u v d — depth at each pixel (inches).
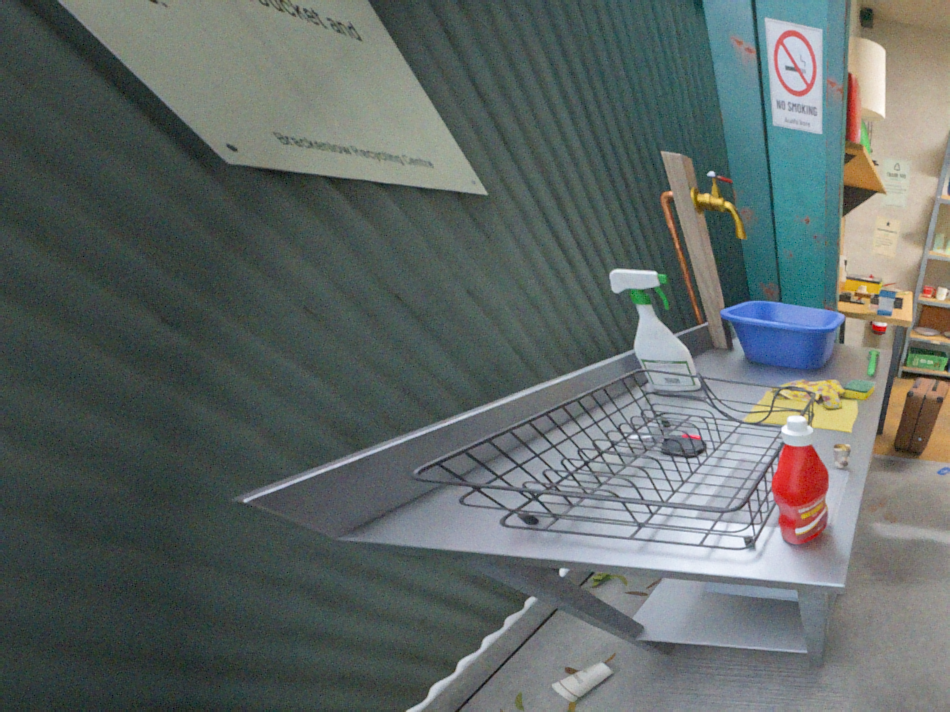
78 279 15.30
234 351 19.38
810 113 38.59
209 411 18.96
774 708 38.02
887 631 47.37
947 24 73.35
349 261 22.48
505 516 15.71
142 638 18.27
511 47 28.97
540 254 33.97
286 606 22.59
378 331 24.46
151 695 18.87
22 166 14.03
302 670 24.18
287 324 20.73
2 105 13.50
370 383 24.42
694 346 38.04
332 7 19.93
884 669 43.11
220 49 17.10
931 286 112.16
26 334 14.49
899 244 109.33
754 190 43.92
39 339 14.73
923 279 117.29
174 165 16.75
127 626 17.69
